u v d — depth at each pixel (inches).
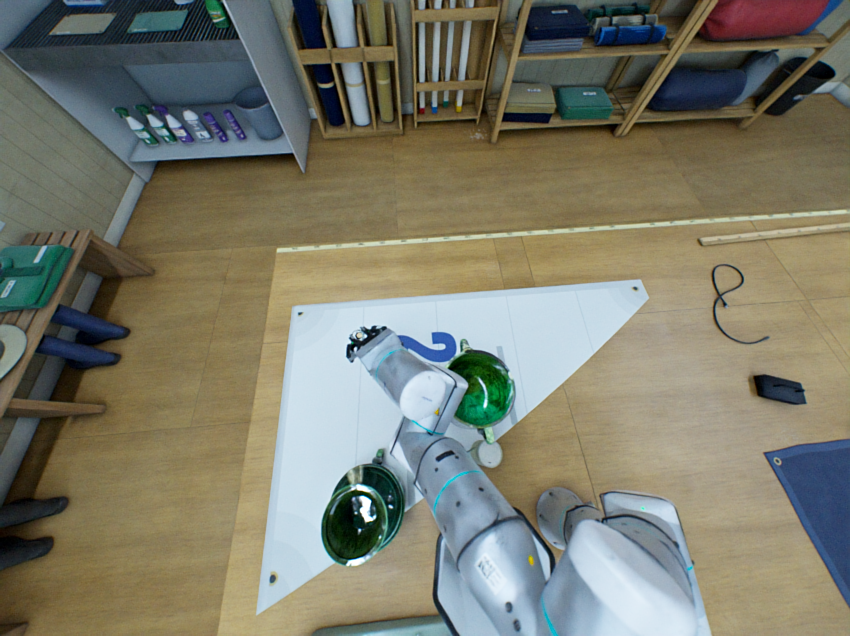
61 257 55.87
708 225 51.35
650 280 46.55
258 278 74.62
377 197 86.57
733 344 42.04
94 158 75.02
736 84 87.77
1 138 57.80
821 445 36.38
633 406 38.37
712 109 96.15
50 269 54.06
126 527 52.47
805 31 78.52
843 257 48.53
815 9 71.66
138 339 67.58
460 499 15.17
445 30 82.28
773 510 33.55
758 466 35.44
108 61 61.04
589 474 35.04
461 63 88.37
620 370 40.39
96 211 74.50
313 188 88.06
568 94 93.71
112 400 61.79
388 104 92.57
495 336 42.44
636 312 44.16
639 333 42.72
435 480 17.03
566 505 30.10
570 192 87.61
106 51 59.51
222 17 60.30
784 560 31.62
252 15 64.54
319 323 43.23
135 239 79.79
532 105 88.16
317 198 86.34
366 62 79.04
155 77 86.86
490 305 44.55
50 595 48.53
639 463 35.55
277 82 75.36
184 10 64.78
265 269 75.78
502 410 28.92
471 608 25.71
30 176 61.84
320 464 35.40
